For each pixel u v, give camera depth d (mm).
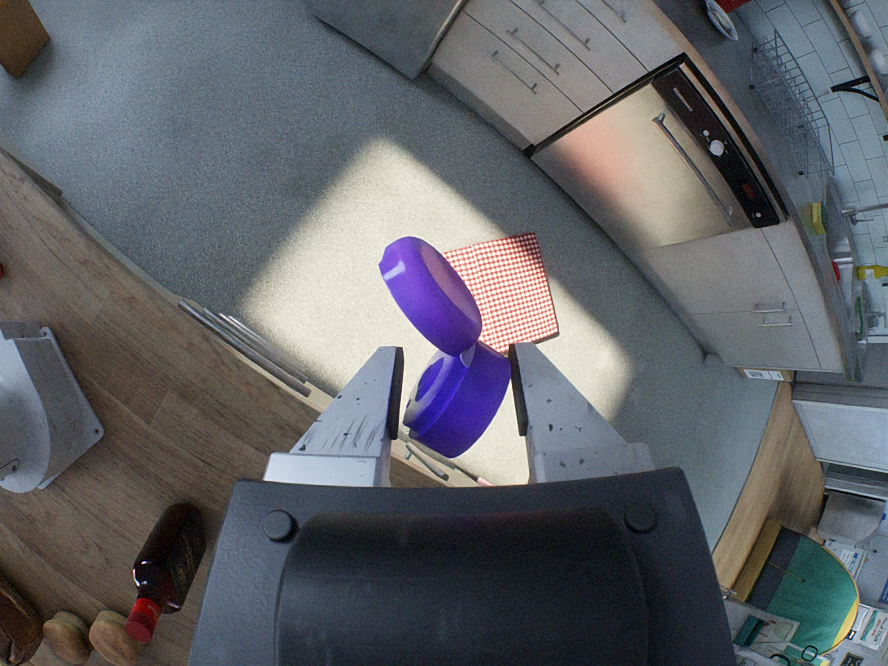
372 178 1305
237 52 1110
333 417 107
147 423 315
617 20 728
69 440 254
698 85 735
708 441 1987
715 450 2023
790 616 1814
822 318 1055
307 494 69
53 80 818
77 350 286
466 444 113
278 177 1192
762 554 2278
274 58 1162
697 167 963
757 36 818
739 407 2123
